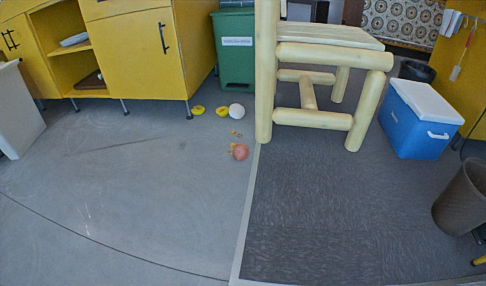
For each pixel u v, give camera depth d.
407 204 0.654
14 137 0.860
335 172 0.806
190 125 1.081
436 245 0.511
